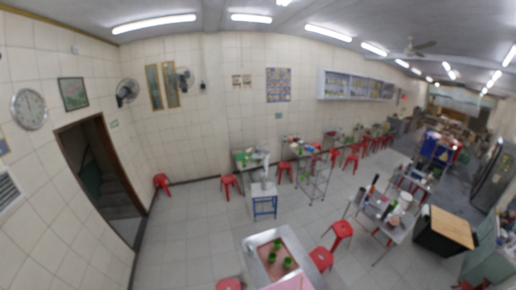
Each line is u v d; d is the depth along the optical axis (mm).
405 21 1159
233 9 1537
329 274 1473
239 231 2223
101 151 2278
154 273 1405
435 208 1366
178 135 2862
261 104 3243
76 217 789
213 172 3506
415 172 2071
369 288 1168
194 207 2681
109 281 851
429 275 973
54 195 602
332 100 3893
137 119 2407
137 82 1942
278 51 2862
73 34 733
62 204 666
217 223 2361
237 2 1361
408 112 6257
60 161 734
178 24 1717
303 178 3407
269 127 3548
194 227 2248
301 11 1602
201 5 1319
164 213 2466
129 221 2144
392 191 2705
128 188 1999
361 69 3828
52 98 638
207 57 2416
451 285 681
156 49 2054
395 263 1345
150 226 2140
